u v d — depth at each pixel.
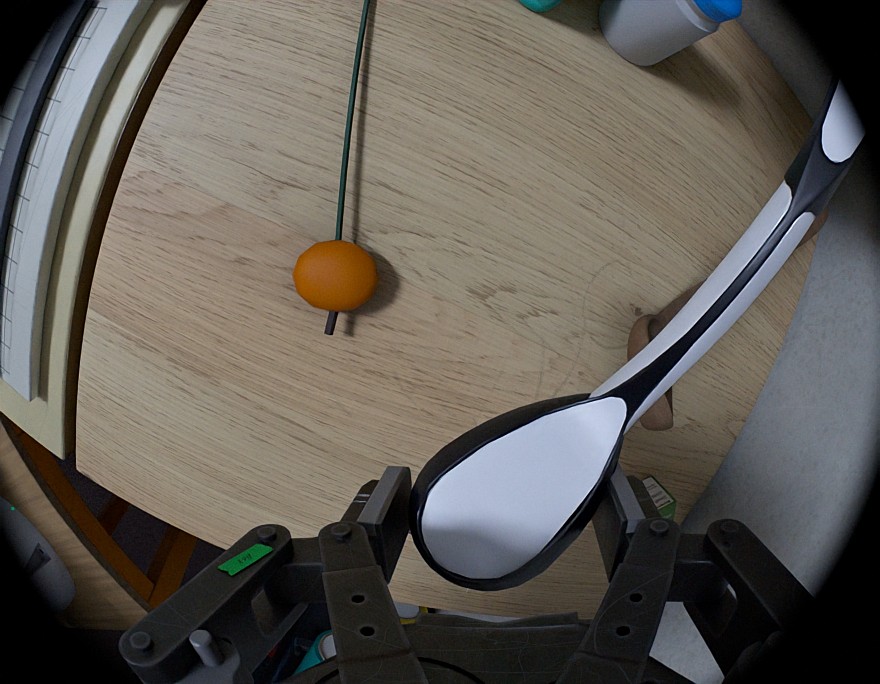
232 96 0.222
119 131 0.214
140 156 0.221
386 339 0.276
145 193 0.228
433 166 0.252
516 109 0.249
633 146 0.265
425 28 0.227
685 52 0.248
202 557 1.344
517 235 0.270
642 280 0.291
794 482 0.273
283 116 0.231
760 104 0.267
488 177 0.259
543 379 0.300
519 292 0.280
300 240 0.253
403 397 0.288
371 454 0.296
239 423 0.277
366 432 0.291
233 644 0.064
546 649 0.055
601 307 0.292
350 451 0.294
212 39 0.208
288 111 0.231
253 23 0.210
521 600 0.367
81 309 0.252
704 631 0.064
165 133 0.220
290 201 0.246
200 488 0.287
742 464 0.349
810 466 0.261
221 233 0.244
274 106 0.229
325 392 0.280
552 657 0.053
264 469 0.289
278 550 0.087
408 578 0.336
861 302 0.251
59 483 0.332
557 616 0.065
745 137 0.274
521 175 0.261
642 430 0.328
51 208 0.200
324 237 0.255
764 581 0.052
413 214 0.259
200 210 0.238
